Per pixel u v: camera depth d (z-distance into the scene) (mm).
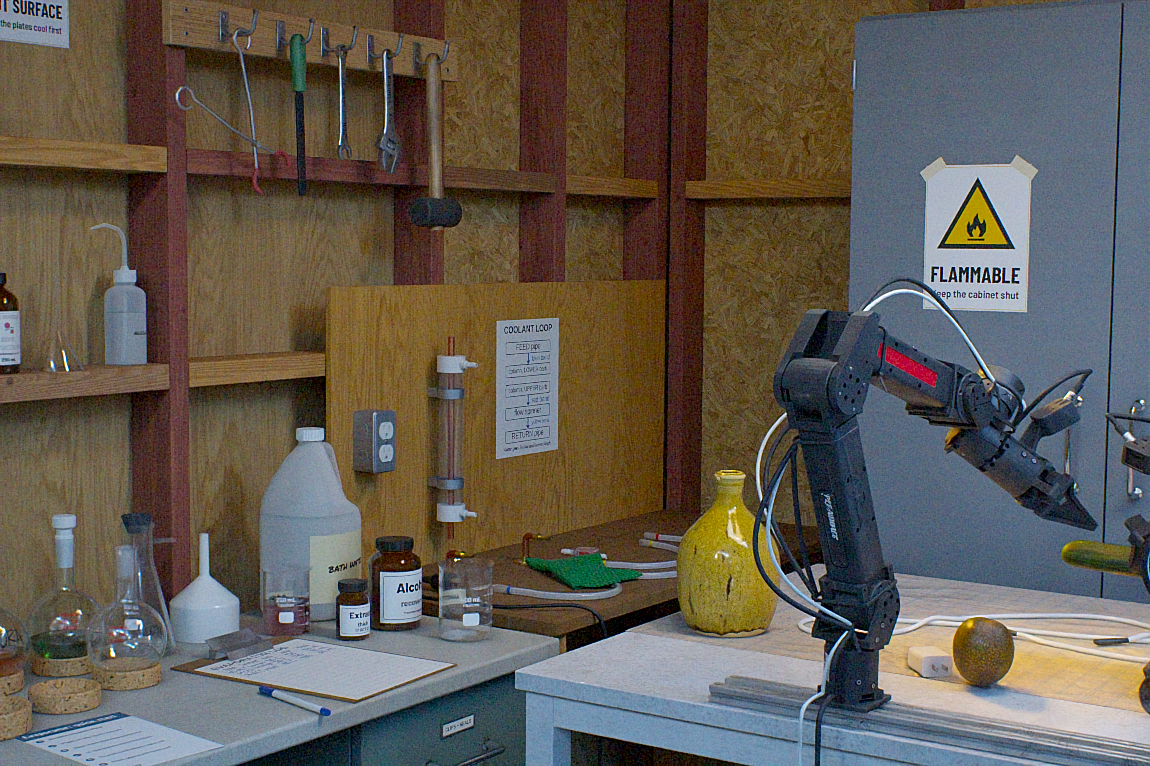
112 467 2558
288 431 2864
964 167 2792
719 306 3701
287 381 2856
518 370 3219
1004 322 2771
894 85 2854
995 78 2753
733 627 2274
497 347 3161
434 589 2809
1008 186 2752
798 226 3579
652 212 3633
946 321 2828
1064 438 2727
